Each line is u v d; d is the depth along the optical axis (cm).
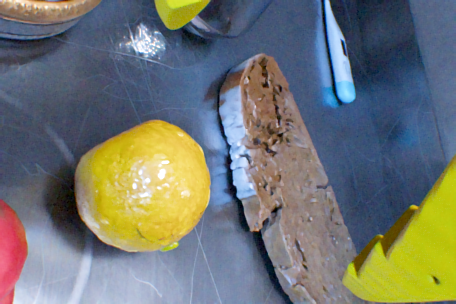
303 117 28.2
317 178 24.0
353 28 40.4
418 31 38.3
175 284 16.6
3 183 12.9
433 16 40.8
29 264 12.8
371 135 36.3
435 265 5.7
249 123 21.4
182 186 12.4
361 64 39.3
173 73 19.9
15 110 13.8
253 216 19.8
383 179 35.6
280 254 20.0
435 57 39.6
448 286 5.7
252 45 25.9
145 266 15.8
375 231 31.6
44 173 13.9
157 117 18.4
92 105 16.0
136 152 12.0
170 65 19.9
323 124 30.1
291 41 29.9
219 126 21.3
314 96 30.2
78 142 15.2
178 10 7.9
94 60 16.7
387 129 37.0
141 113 17.7
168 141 12.6
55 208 13.9
